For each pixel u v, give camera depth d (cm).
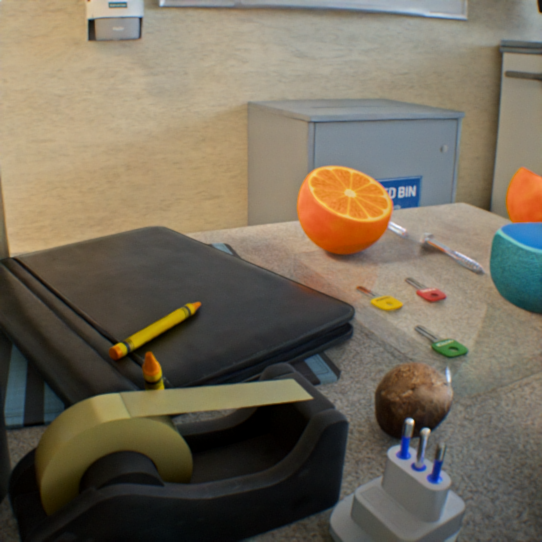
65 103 156.0
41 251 55.4
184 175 172.5
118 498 20.8
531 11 194.6
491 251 48.8
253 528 24.0
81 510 20.4
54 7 147.5
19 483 24.1
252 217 176.9
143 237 58.6
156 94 163.0
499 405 33.0
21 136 154.9
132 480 21.4
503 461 28.0
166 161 169.6
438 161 149.2
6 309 43.1
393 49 181.5
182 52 161.7
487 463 28.0
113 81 158.2
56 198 162.8
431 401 29.4
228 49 165.4
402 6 176.7
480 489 26.2
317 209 56.0
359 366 38.7
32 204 161.2
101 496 20.7
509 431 30.5
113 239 58.2
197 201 176.2
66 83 154.5
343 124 137.3
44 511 23.2
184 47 161.4
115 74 157.8
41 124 155.6
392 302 47.0
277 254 60.7
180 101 165.7
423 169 148.3
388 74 183.5
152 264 51.2
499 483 26.4
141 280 47.7
